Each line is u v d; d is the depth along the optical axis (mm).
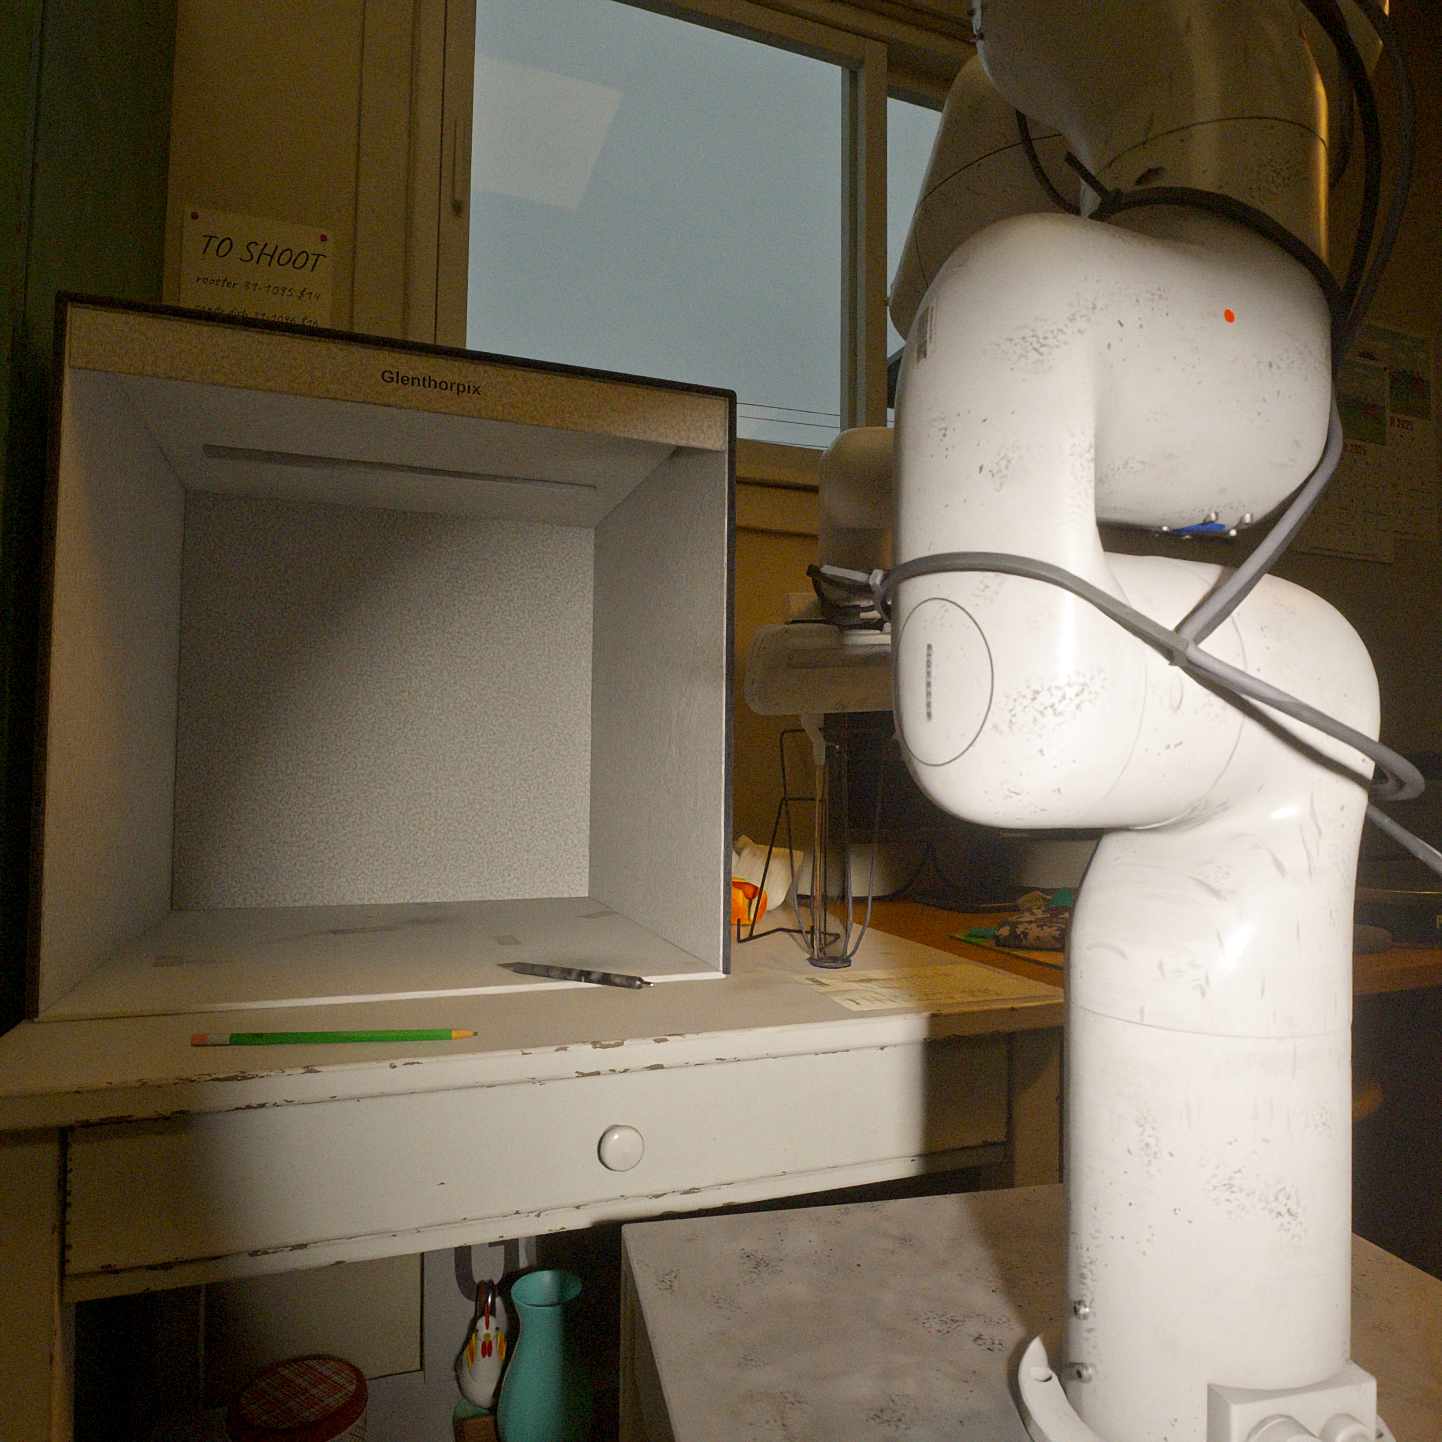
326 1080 571
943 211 542
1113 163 348
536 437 943
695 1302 434
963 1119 748
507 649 1259
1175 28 329
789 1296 439
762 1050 668
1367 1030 1188
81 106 798
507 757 1254
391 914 1113
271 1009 700
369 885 1190
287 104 1215
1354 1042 1203
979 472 297
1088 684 280
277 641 1163
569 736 1283
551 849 1270
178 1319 1062
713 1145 676
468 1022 673
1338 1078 317
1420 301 1959
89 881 764
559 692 1281
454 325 1310
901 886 1486
